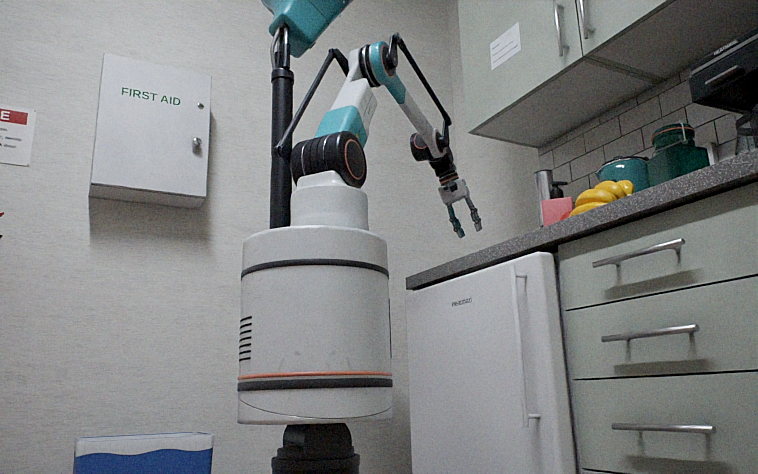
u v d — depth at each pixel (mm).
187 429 1970
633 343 1134
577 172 2094
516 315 1298
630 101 1918
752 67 1149
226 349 2090
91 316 1918
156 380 1962
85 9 2149
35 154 1957
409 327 1777
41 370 1819
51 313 1868
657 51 1656
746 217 966
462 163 2745
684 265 1055
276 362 1019
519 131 2136
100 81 2012
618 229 1190
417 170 2666
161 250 2069
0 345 1786
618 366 1159
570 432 1238
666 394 1062
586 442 1211
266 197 2298
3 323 1803
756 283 942
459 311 1559
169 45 2264
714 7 1471
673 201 1065
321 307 1034
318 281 1045
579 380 1268
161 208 2103
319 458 1039
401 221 2560
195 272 2105
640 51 1653
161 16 2277
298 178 1234
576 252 1284
